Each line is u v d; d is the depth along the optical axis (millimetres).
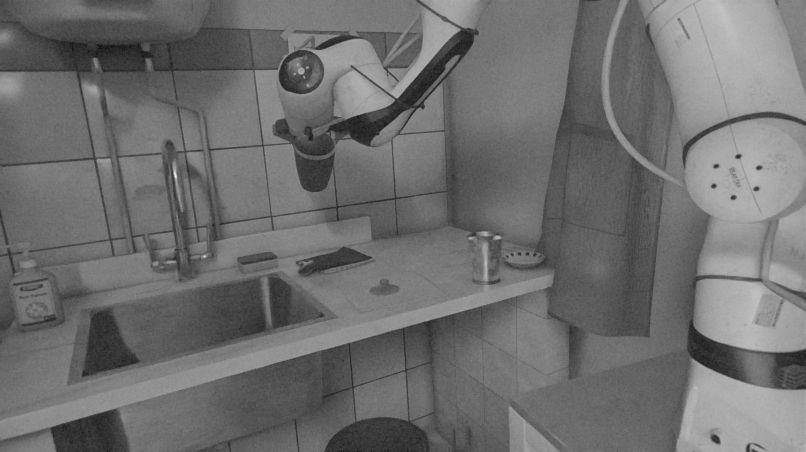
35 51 1145
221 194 1381
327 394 1639
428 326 1785
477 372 1566
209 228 1324
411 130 1623
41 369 867
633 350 1188
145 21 952
